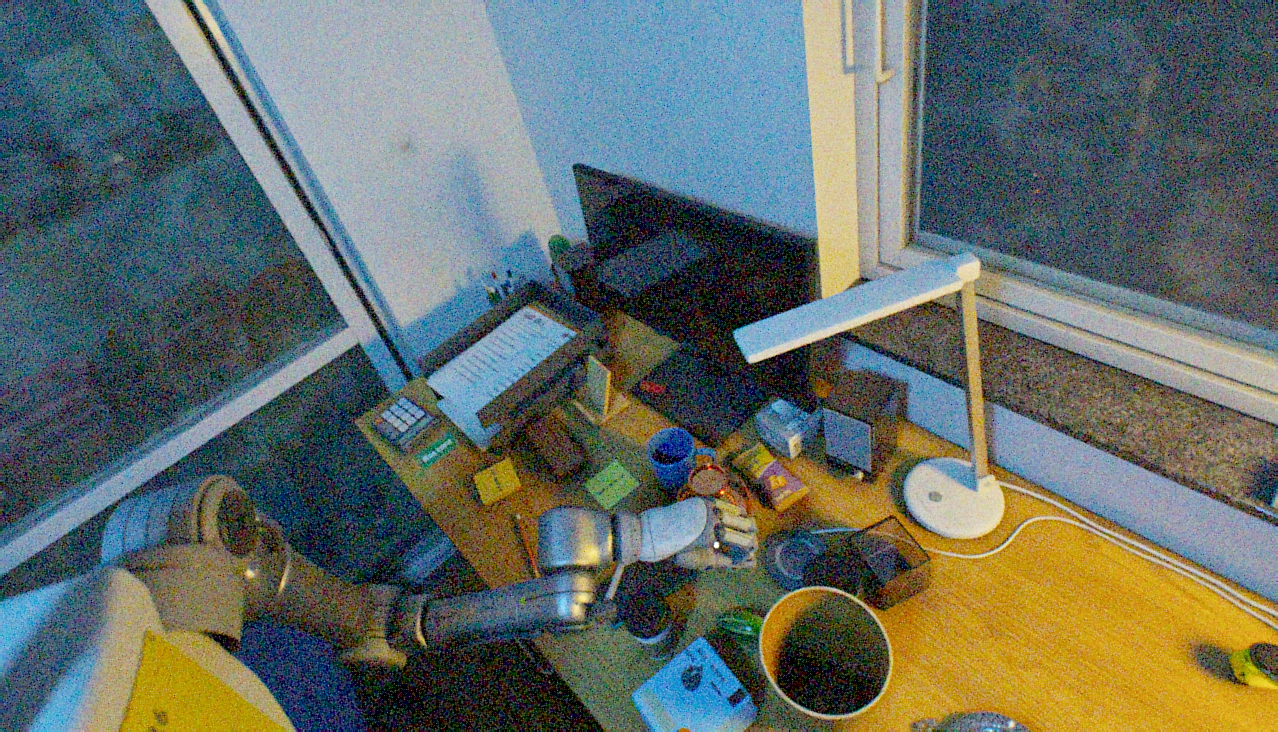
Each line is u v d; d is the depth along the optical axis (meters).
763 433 1.221
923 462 1.110
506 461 1.337
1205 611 0.871
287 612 0.766
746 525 0.853
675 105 1.217
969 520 1.014
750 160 1.150
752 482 1.179
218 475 0.676
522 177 1.738
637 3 1.143
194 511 0.625
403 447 1.419
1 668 0.486
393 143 1.490
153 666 0.511
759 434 1.237
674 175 1.337
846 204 1.154
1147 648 0.855
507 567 1.165
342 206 1.465
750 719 0.881
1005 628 0.910
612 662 1.000
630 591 1.069
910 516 1.063
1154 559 0.928
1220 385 0.886
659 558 0.837
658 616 0.928
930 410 1.162
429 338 1.721
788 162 1.087
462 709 1.742
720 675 0.885
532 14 1.395
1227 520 0.862
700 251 1.122
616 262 1.351
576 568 0.813
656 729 0.855
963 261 0.779
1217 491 0.818
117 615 0.505
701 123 1.191
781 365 1.105
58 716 0.445
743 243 1.030
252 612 0.701
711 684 0.879
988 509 1.020
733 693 0.862
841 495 1.119
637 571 1.092
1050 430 0.993
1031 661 0.874
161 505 0.632
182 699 0.526
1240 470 0.828
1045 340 1.045
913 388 1.163
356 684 1.365
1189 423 0.890
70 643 0.488
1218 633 0.849
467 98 1.567
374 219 1.521
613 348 1.535
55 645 0.490
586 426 1.372
